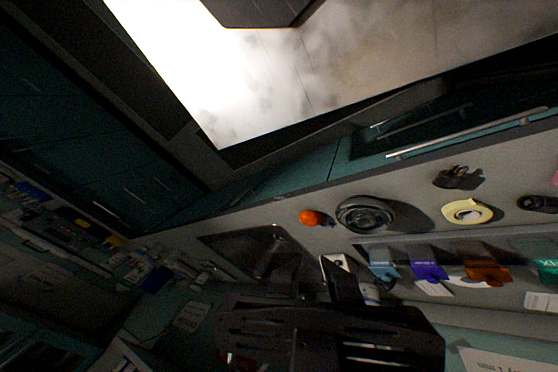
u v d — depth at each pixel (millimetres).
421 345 106
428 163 269
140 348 812
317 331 116
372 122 992
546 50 600
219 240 806
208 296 1078
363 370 115
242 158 1475
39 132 1104
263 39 216
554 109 287
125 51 1179
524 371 360
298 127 1146
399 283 506
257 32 213
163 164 1606
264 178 994
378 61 196
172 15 230
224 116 304
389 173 299
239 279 974
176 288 1355
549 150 215
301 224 470
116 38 1139
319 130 1115
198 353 759
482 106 436
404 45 182
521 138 216
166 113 1416
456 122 425
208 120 320
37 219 1011
